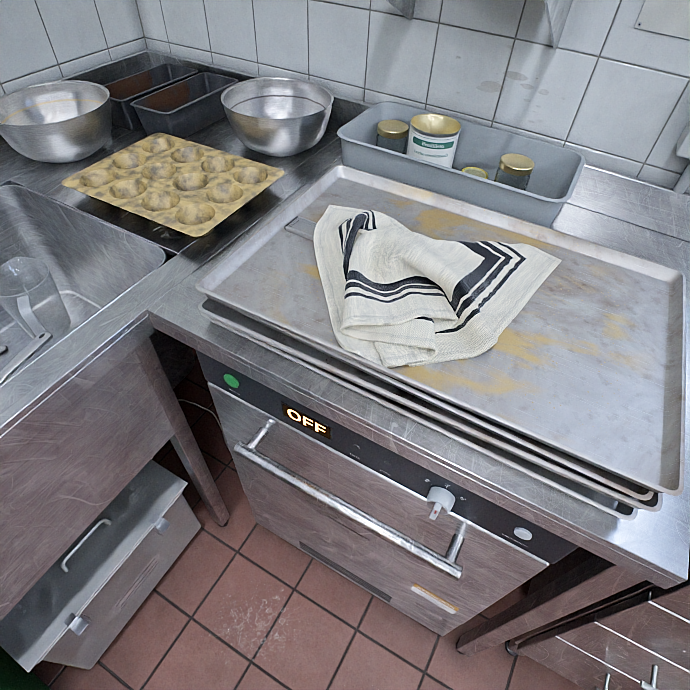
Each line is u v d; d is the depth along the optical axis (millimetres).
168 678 1073
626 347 564
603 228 856
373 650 1135
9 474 560
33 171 904
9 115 913
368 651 1133
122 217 806
